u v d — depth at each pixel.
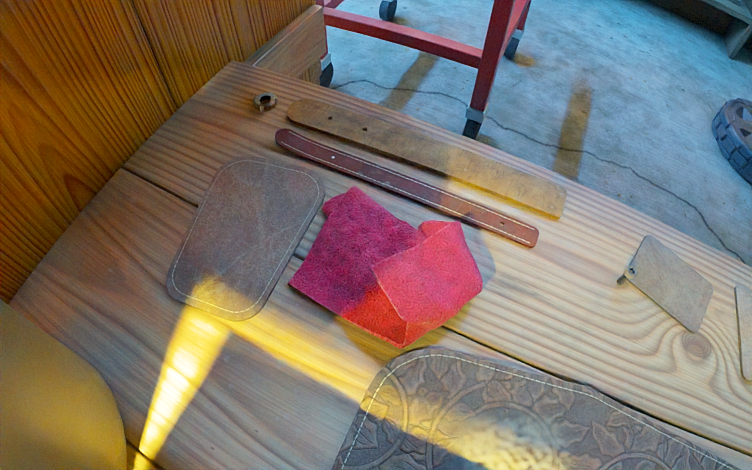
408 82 0.915
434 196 0.373
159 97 0.412
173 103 0.435
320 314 0.318
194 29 0.412
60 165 0.327
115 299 0.319
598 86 0.940
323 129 0.413
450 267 0.312
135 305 0.317
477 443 0.263
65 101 0.306
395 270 0.300
